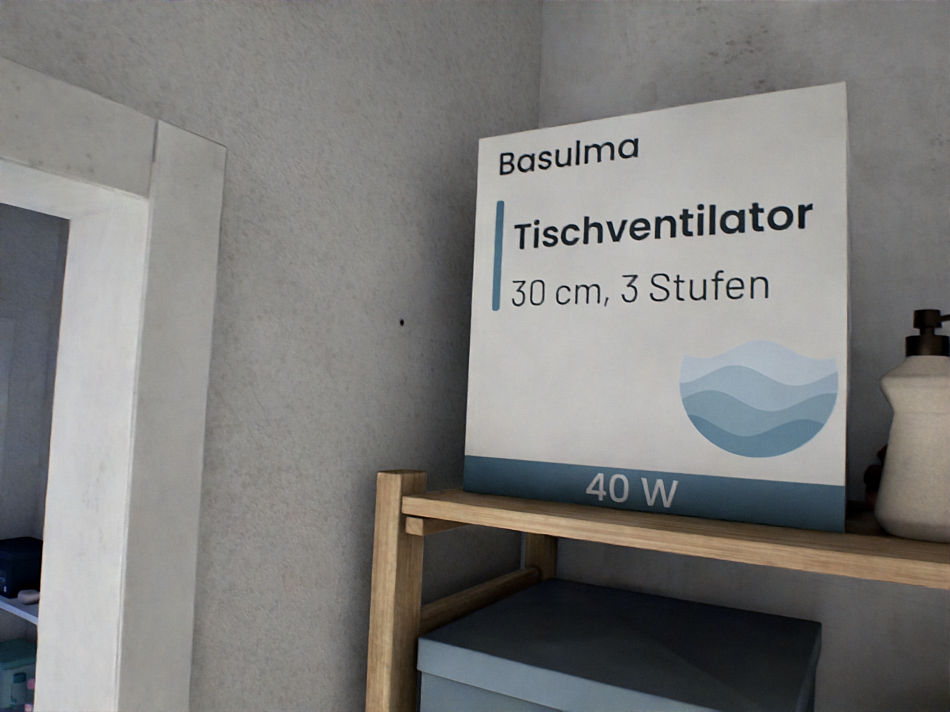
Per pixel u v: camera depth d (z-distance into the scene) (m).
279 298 0.593
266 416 0.581
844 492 0.523
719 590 0.831
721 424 0.572
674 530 0.507
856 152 0.792
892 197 0.769
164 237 0.481
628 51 0.953
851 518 0.603
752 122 0.580
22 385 2.020
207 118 0.529
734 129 0.587
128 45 0.471
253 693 0.567
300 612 0.614
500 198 0.695
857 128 0.794
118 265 0.484
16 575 1.767
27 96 0.400
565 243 0.656
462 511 0.598
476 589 0.773
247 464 0.564
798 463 0.541
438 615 0.695
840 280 0.537
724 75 0.881
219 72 0.537
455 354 0.829
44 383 2.076
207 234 0.511
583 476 0.627
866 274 0.777
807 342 0.545
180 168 0.491
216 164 0.517
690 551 0.496
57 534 0.498
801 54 0.833
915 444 0.506
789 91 0.567
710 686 0.541
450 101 0.818
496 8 0.912
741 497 0.560
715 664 0.591
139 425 0.465
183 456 0.494
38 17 0.418
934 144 0.751
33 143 0.403
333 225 0.650
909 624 0.724
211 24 0.530
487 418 0.681
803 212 0.555
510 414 0.669
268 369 0.583
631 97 0.946
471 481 0.684
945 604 0.709
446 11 0.810
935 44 0.757
